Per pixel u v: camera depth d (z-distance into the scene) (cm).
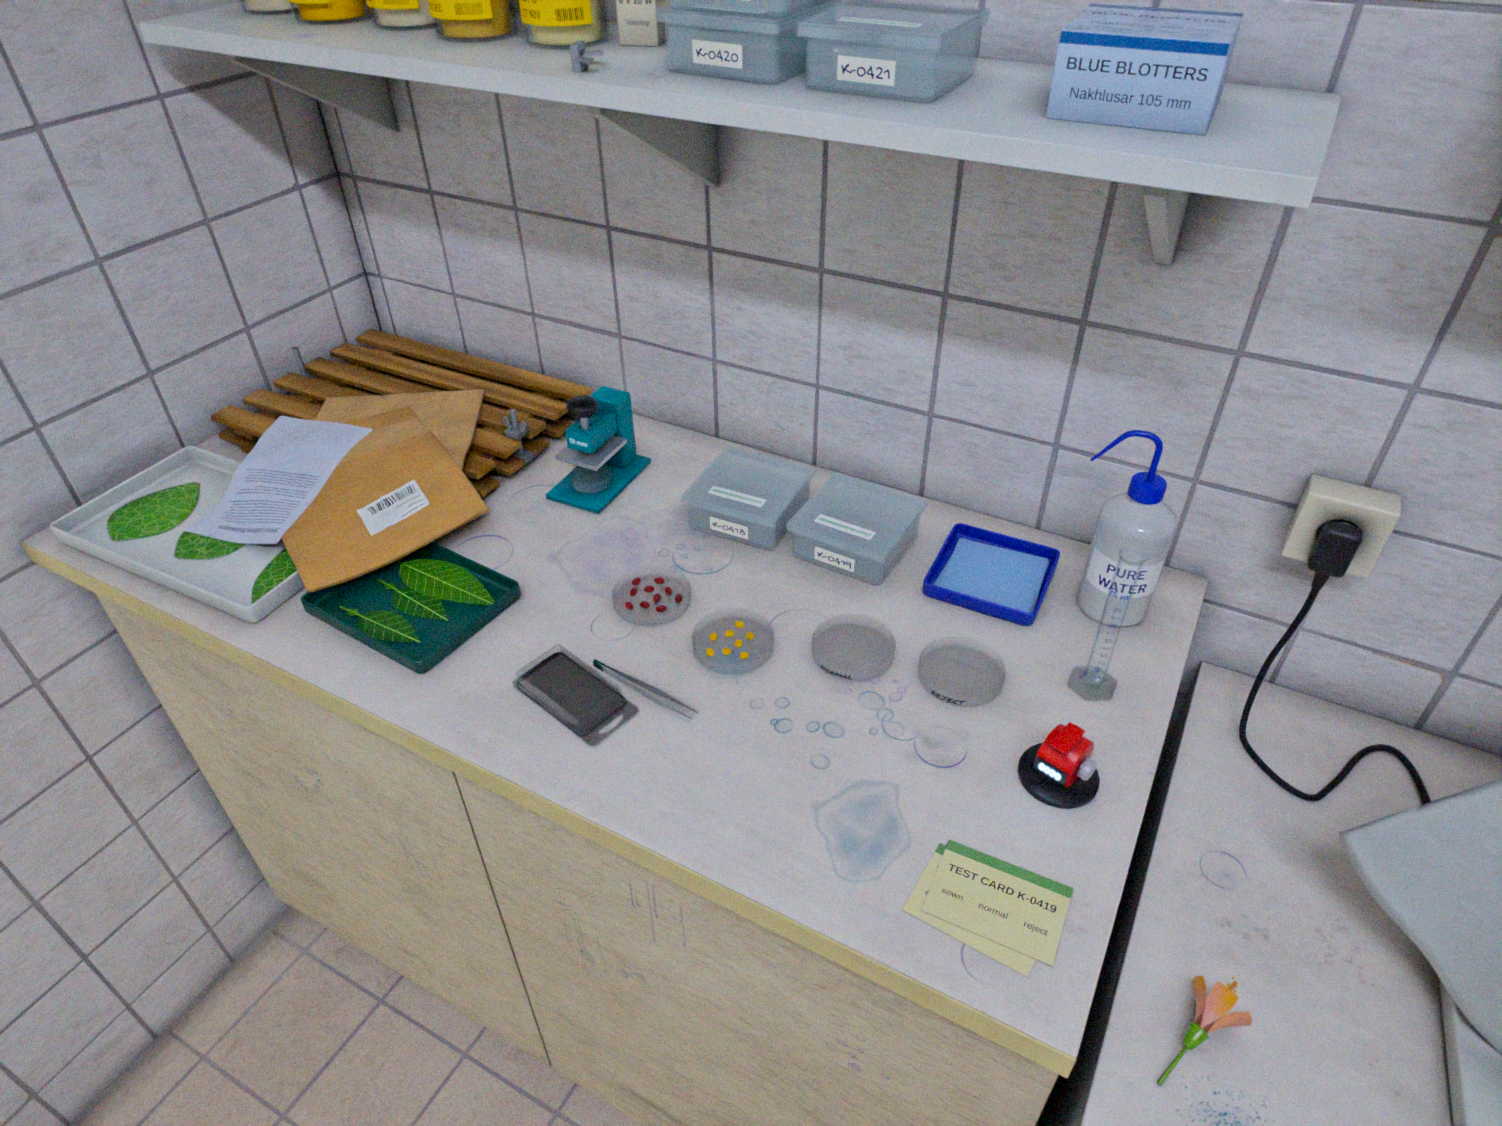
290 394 139.0
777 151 104.0
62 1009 140.5
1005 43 87.3
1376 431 90.8
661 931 97.0
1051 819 83.1
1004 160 70.1
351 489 115.6
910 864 79.8
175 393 127.4
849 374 116.0
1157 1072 78.3
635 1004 112.3
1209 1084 77.5
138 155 114.5
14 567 116.1
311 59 97.1
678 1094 123.3
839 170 101.9
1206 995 83.2
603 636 101.5
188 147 119.3
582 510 119.1
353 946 170.6
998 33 87.1
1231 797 99.2
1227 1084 77.5
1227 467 99.8
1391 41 74.2
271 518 114.3
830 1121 103.8
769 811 84.1
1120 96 69.6
